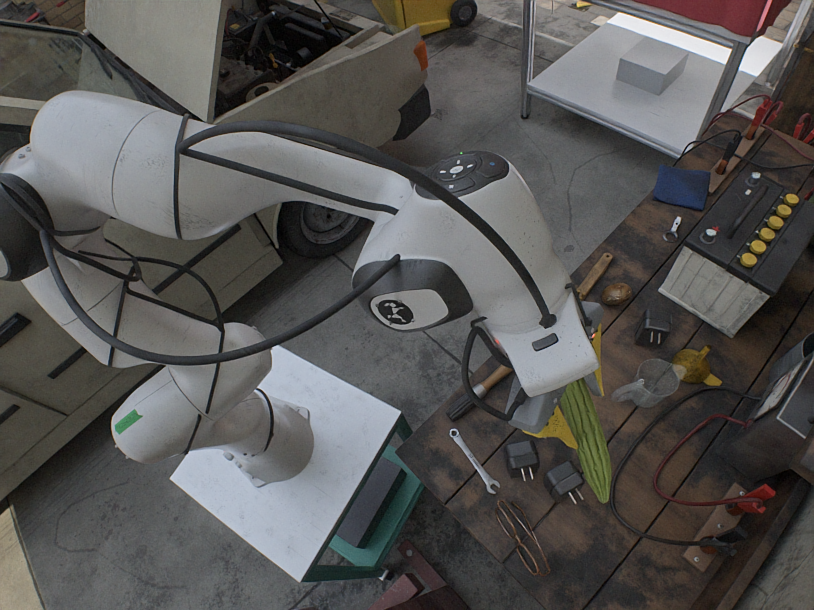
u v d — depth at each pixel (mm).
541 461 807
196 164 365
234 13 2353
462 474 820
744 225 781
